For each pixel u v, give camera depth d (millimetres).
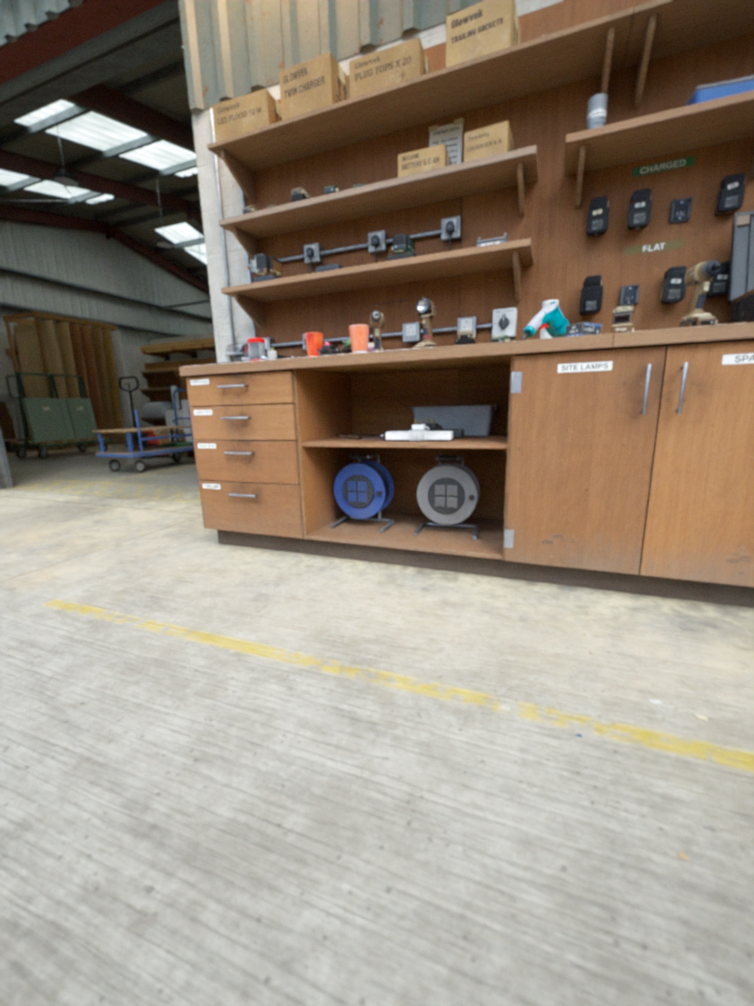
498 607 1500
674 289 1654
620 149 1591
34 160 6678
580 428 1451
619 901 612
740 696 1023
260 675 1153
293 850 694
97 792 810
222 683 1123
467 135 1707
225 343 2591
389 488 2114
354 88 1774
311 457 1997
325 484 2138
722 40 1512
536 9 1701
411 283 2090
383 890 634
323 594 1641
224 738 935
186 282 12853
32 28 2636
